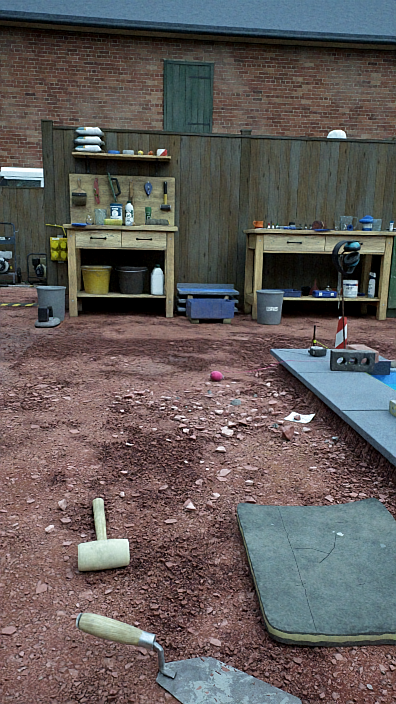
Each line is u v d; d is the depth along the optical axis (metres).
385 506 1.616
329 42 12.142
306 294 5.610
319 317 5.599
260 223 5.556
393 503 1.633
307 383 2.587
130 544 1.387
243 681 0.965
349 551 1.322
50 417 2.334
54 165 5.486
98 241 5.125
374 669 1.005
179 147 5.571
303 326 4.973
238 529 1.462
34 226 8.928
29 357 3.462
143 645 0.964
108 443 2.040
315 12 12.896
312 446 2.062
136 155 5.337
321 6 13.217
